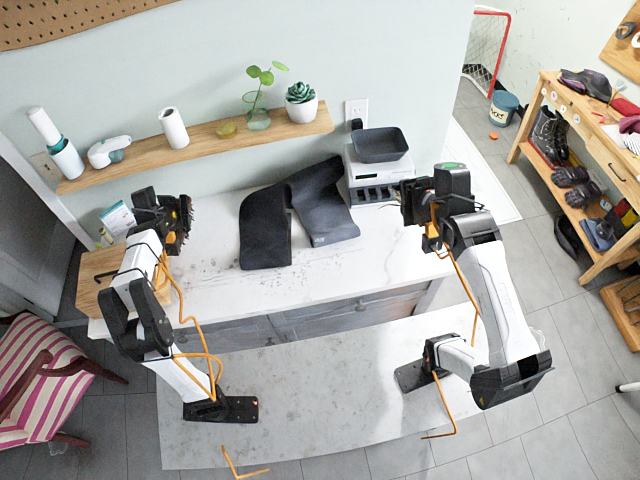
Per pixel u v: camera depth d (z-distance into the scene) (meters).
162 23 0.636
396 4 0.706
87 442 1.414
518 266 1.896
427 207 0.625
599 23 1.633
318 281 0.928
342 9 0.703
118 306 0.500
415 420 0.752
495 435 1.387
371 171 0.939
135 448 1.422
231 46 0.730
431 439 1.418
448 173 0.534
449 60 0.859
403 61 0.847
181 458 0.715
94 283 0.833
